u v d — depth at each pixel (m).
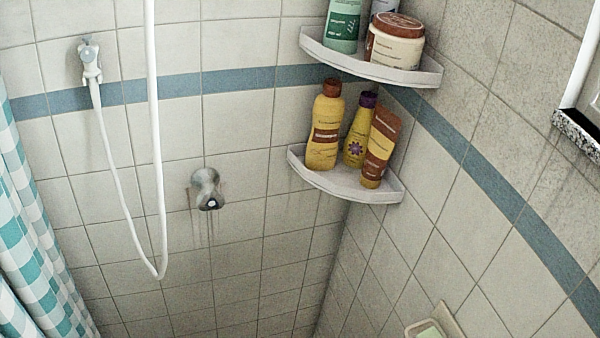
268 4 0.698
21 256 0.513
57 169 0.752
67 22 0.589
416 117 0.767
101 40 0.633
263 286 1.245
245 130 0.856
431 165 0.743
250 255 1.124
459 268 0.690
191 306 1.192
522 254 0.536
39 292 0.565
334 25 0.709
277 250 1.150
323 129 0.845
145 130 0.774
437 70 0.677
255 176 0.946
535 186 0.503
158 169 0.481
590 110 0.432
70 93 0.669
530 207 0.516
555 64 0.435
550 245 0.480
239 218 1.016
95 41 0.629
